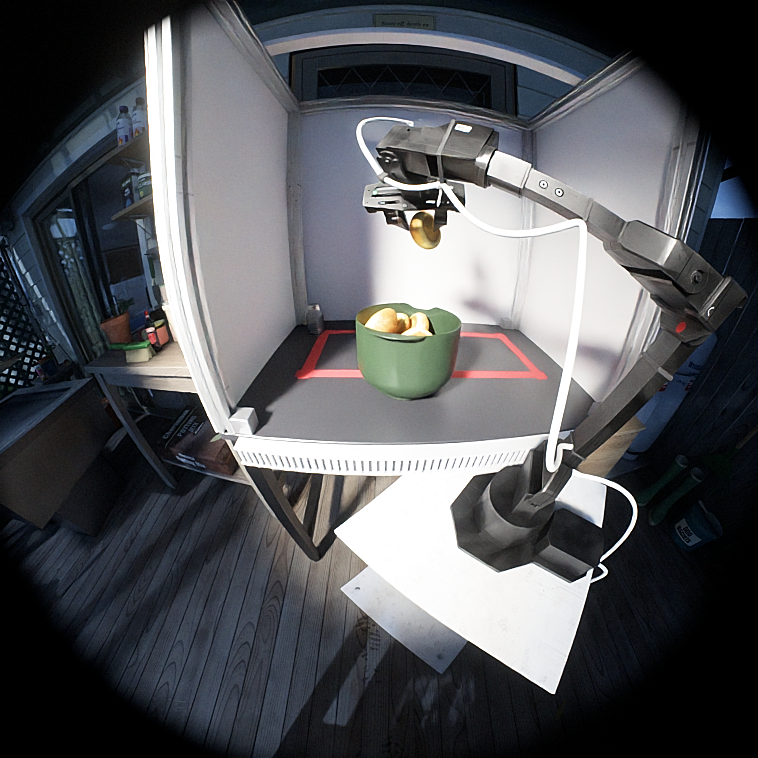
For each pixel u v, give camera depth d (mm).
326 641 523
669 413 782
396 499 405
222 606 565
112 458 1075
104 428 736
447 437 395
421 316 497
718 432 525
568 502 344
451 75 479
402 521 365
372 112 484
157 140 132
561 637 146
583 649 343
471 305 860
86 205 632
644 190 207
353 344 711
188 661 333
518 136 486
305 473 1271
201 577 648
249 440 383
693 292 75
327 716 282
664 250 80
